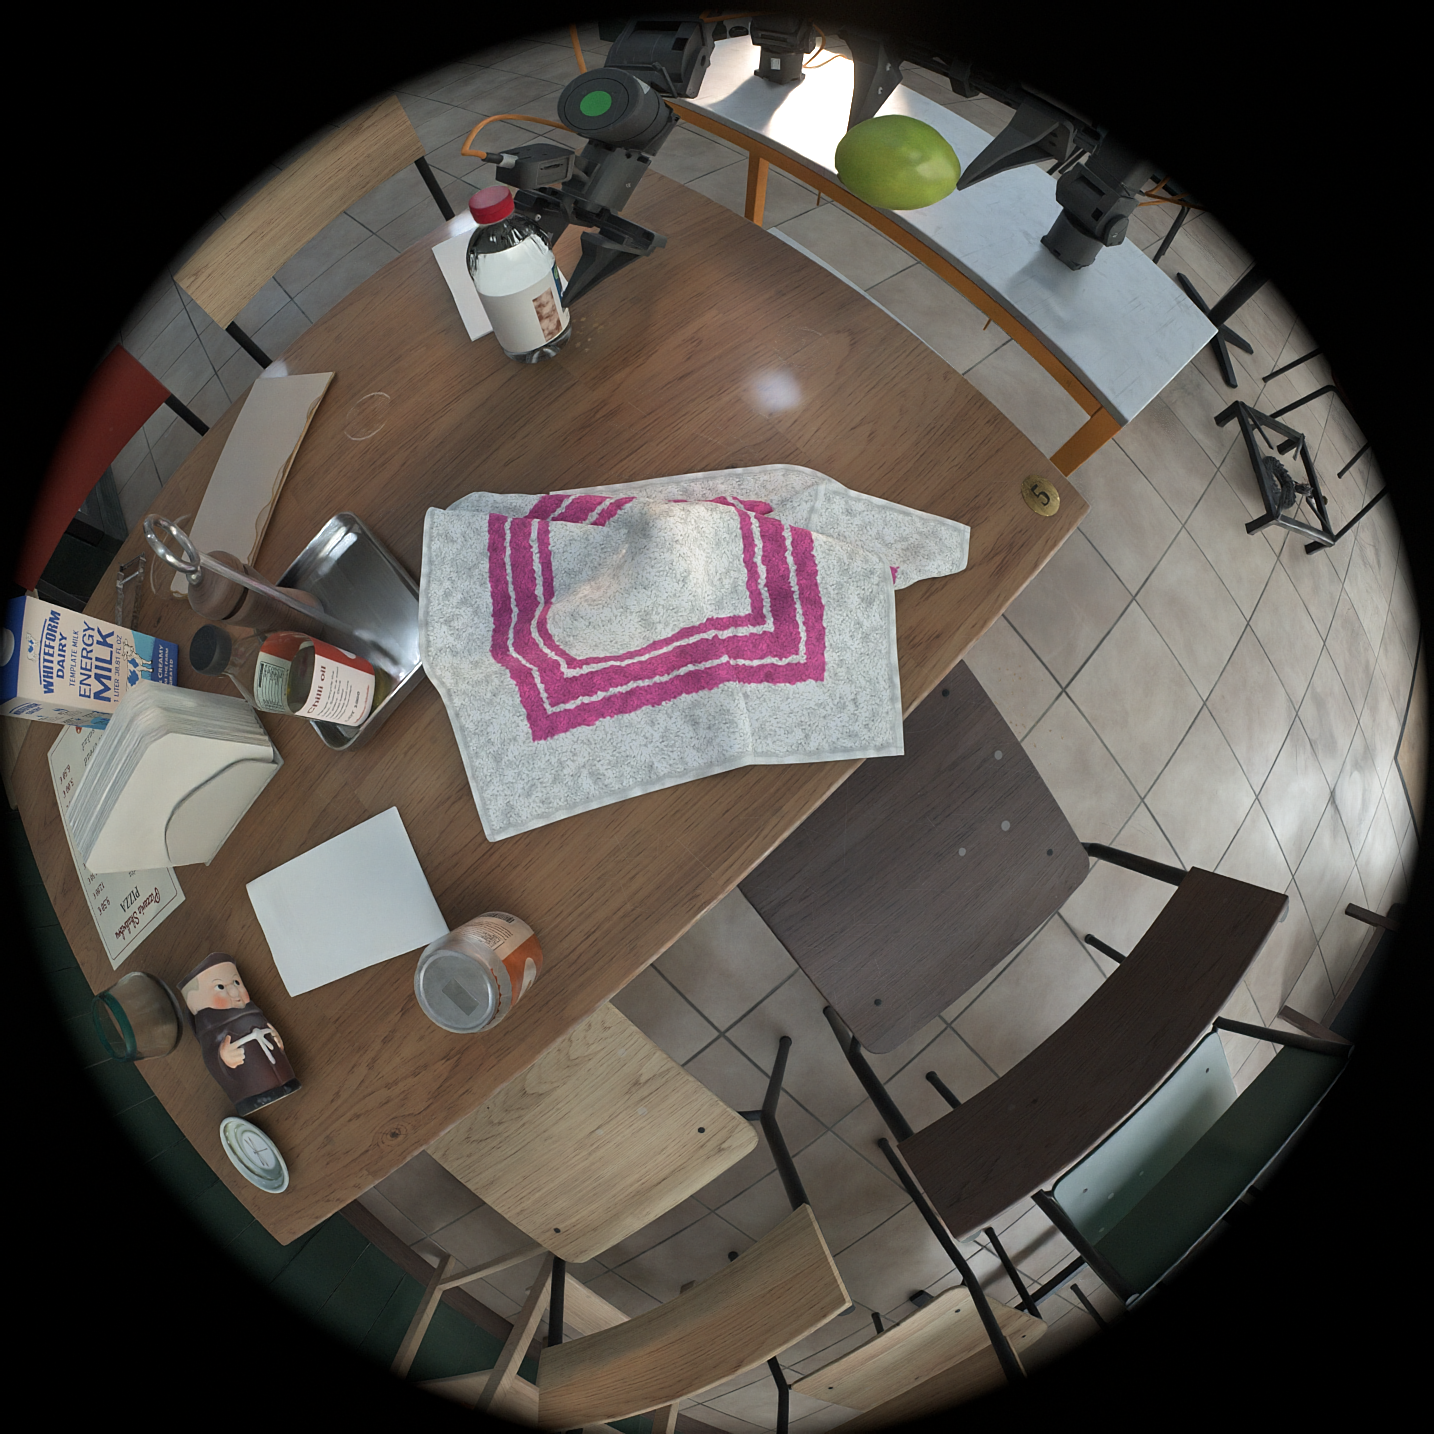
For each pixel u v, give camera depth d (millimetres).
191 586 329
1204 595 1285
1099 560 1283
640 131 305
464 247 520
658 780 474
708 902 471
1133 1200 717
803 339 514
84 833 295
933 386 512
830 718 480
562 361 508
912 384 512
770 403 506
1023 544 500
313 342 512
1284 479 1262
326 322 514
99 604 483
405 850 465
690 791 478
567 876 471
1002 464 506
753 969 1197
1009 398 1316
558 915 468
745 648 463
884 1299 1116
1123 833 1230
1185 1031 430
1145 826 1232
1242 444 1339
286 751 475
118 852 328
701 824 476
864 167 230
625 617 431
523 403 504
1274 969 1202
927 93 1473
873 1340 694
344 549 486
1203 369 1361
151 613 483
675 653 465
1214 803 1239
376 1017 457
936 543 487
